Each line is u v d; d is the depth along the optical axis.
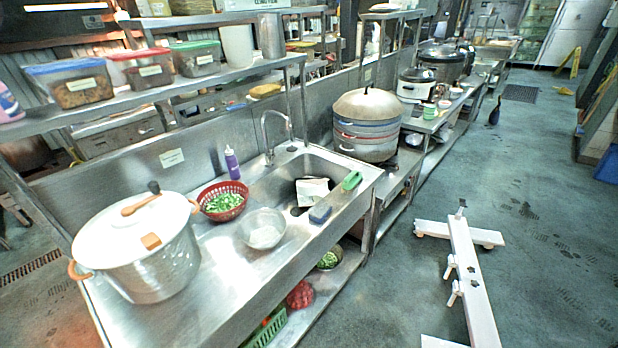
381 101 1.562
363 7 2.589
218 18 1.172
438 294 1.668
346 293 1.702
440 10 7.403
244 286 0.858
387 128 1.581
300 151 1.607
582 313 1.528
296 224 1.085
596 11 5.117
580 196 2.384
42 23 4.139
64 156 2.634
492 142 3.306
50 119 0.682
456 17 5.072
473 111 3.389
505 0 6.425
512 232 2.066
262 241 1.001
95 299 0.841
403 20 2.328
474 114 3.587
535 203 2.333
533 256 1.872
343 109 1.614
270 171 1.433
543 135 3.404
